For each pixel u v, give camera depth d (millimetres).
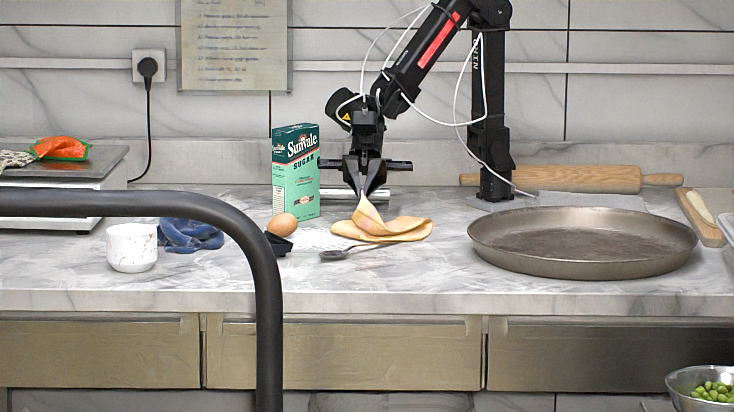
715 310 2888
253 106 3641
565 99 3642
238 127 3651
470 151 3386
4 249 3113
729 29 3609
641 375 2942
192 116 3645
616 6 3598
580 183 3546
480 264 3046
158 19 3601
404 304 2884
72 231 3243
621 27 3607
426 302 2883
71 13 3597
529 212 3290
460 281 2940
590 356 2934
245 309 2885
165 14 3598
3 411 3698
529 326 2891
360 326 2890
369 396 3634
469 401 3564
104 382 2942
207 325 2920
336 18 3601
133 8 3595
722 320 2921
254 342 2927
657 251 3140
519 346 2930
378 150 3230
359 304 2884
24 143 3493
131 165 3625
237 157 3622
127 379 2941
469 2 3322
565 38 3612
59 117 3645
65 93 3634
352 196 3497
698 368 2473
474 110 3412
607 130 3655
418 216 3382
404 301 2883
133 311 2887
